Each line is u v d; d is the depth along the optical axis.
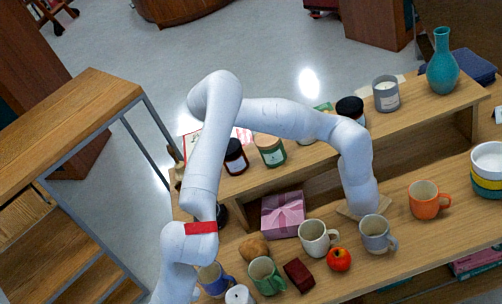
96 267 2.190
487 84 1.520
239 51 3.866
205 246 0.734
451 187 1.280
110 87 1.936
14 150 1.807
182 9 4.567
